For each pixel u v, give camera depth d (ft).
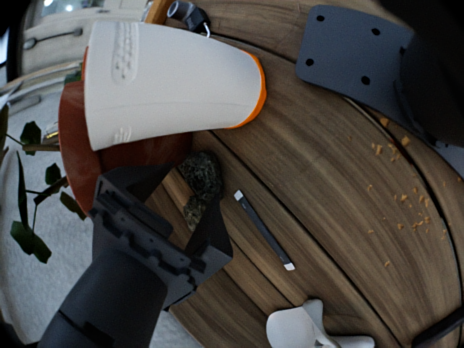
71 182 0.281
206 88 0.260
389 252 0.276
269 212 0.533
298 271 0.520
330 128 0.323
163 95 0.210
